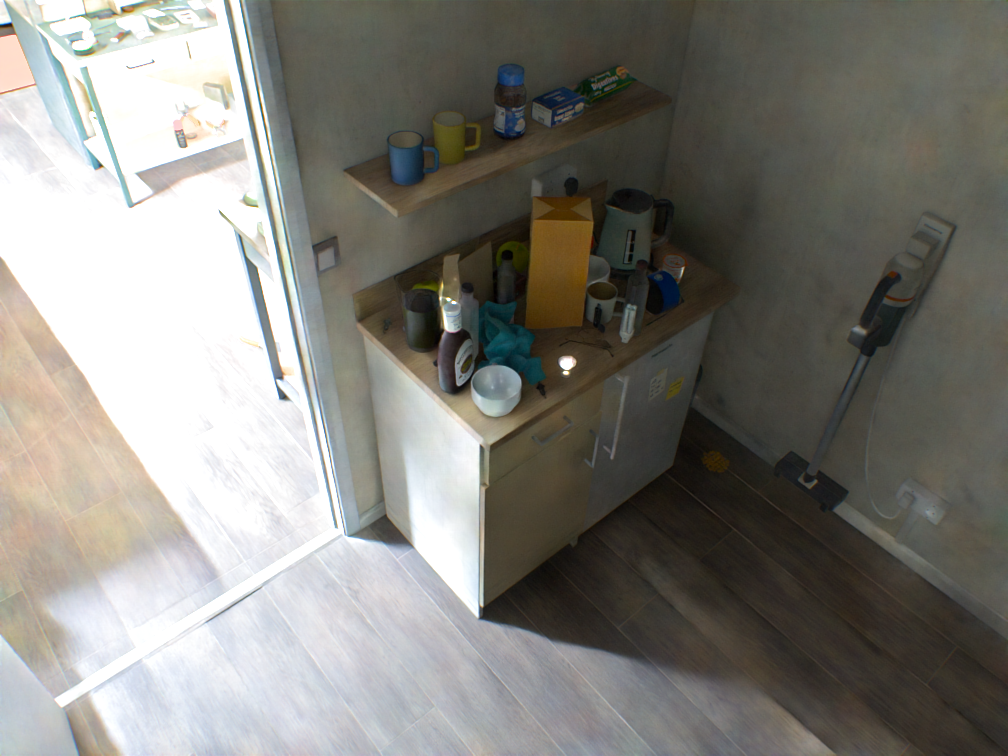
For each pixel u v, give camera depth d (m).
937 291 2.202
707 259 2.803
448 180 1.850
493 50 1.973
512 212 2.362
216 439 2.999
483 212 2.278
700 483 2.927
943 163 2.037
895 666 2.448
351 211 1.957
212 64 4.471
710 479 2.941
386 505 2.725
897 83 2.036
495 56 1.988
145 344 3.354
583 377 2.045
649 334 2.171
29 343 3.335
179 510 2.767
